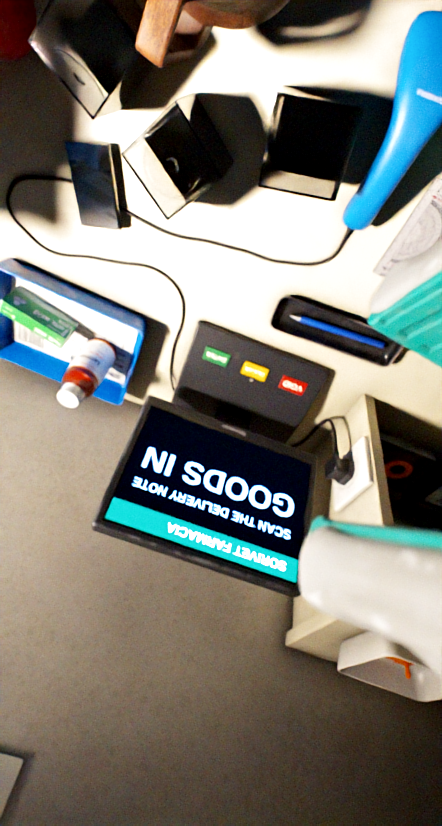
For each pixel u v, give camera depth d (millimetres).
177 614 541
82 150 467
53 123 463
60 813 385
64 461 635
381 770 500
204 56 398
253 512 549
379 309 75
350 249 495
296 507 570
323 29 369
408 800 488
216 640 535
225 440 598
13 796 382
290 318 571
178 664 502
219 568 504
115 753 427
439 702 582
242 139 439
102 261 570
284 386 625
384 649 421
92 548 560
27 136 478
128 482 526
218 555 507
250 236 507
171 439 575
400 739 531
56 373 697
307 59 385
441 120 352
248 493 562
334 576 53
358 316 552
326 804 459
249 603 584
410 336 76
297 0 359
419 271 67
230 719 482
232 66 399
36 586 506
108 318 630
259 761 464
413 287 68
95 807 395
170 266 555
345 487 559
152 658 497
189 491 541
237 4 278
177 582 569
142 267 564
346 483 558
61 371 703
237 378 631
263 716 495
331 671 559
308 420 701
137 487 526
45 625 482
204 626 542
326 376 611
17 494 575
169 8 255
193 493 541
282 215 483
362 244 488
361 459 546
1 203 540
